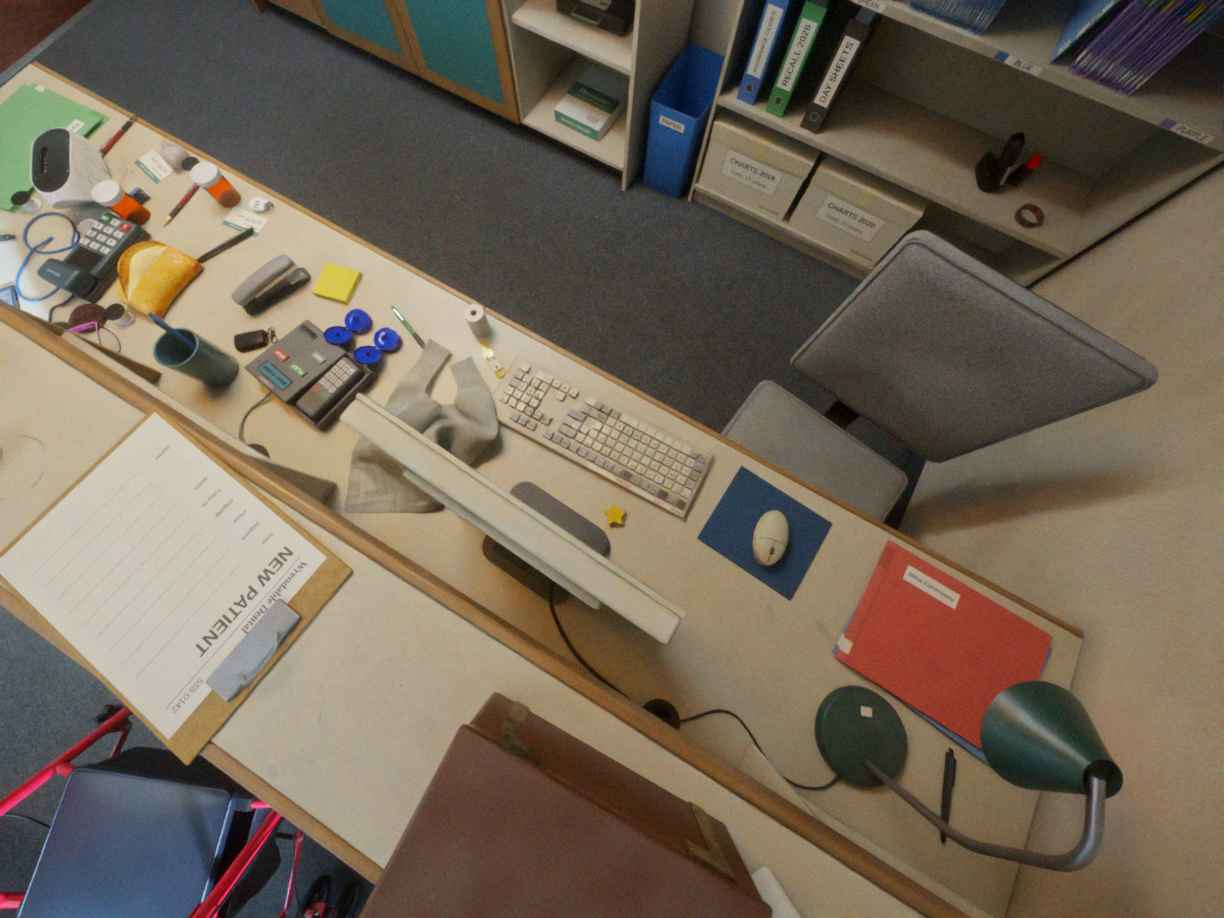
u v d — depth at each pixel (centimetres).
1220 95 102.1
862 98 147.6
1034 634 76.2
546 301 176.6
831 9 126.2
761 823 41.7
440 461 42.3
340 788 41.9
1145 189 118.0
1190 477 76.0
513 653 45.1
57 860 88.0
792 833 41.6
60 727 137.1
